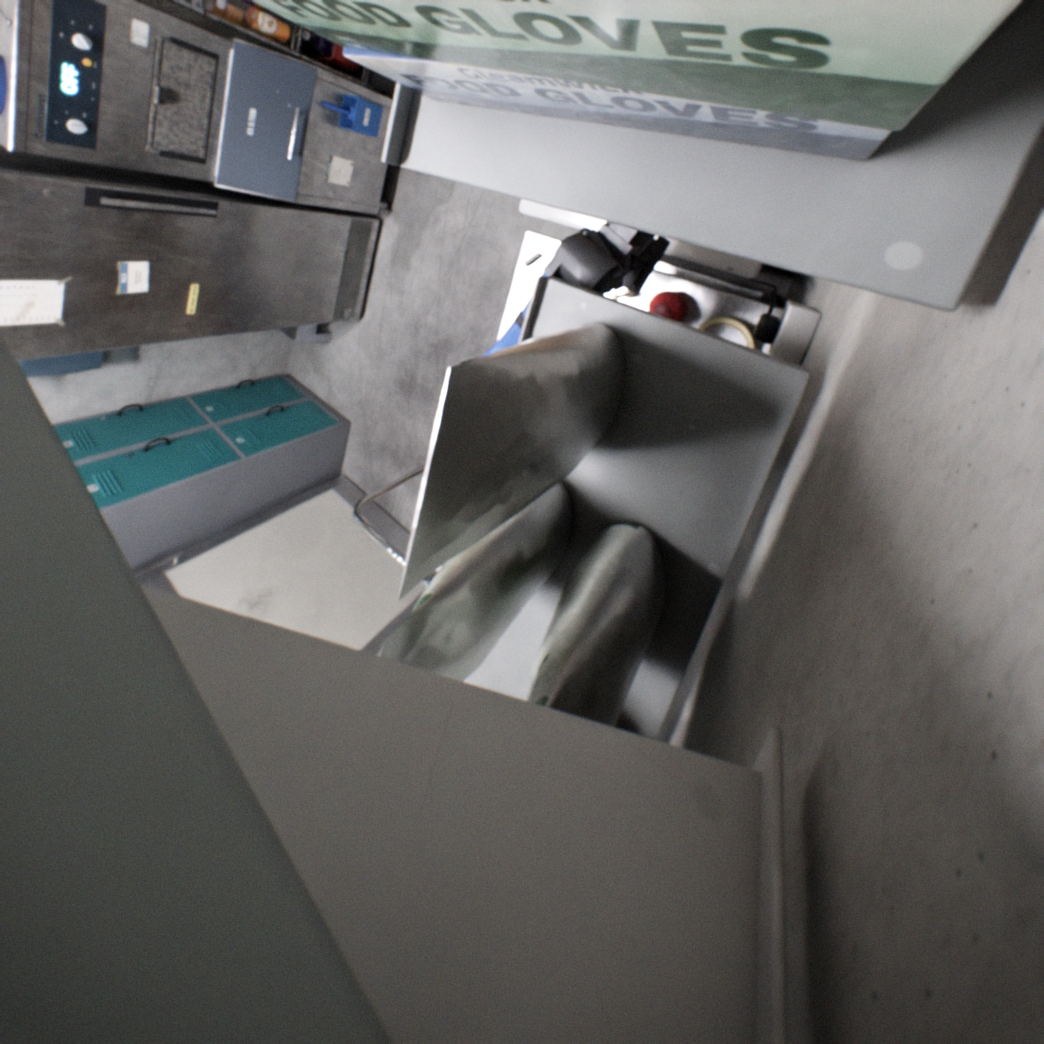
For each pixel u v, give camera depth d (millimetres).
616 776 132
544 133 215
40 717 51
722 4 67
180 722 54
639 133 190
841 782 128
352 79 2275
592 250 519
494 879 106
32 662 56
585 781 129
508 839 113
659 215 186
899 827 99
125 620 63
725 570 382
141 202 1484
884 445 189
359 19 142
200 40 1610
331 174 2035
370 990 87
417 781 119
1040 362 112
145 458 1979
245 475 2160
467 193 2152
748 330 741
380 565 2172
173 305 1716
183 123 1641
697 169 177
